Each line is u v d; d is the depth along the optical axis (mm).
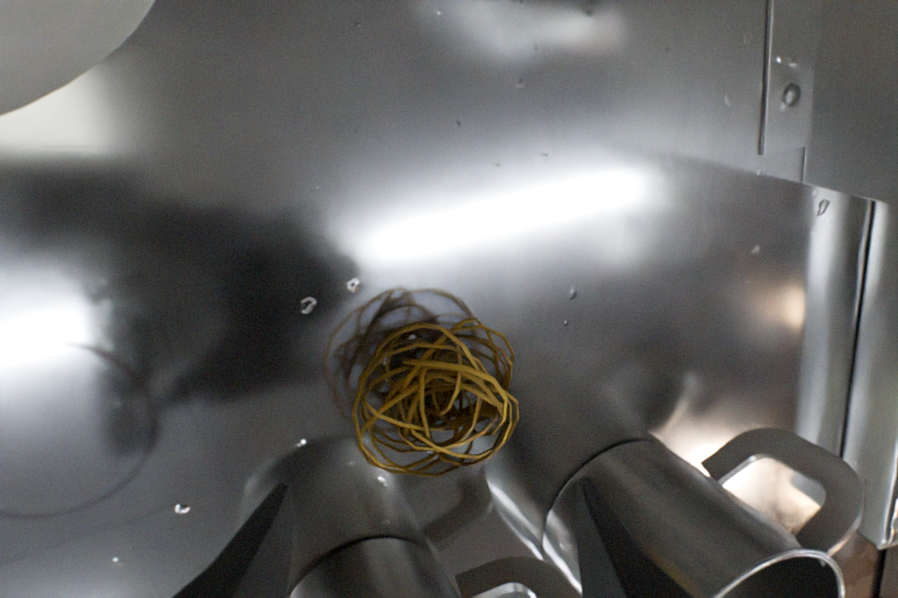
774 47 235
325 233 192
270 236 186
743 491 319
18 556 186
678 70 224
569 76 208
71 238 165
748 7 228
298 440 210
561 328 240
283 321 195
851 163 244
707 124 237
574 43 205
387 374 196
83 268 169
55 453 181
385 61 183
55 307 169
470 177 205
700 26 222
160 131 166
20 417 174
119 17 100
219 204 177
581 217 227
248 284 187
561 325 239
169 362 185
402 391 198
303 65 174
